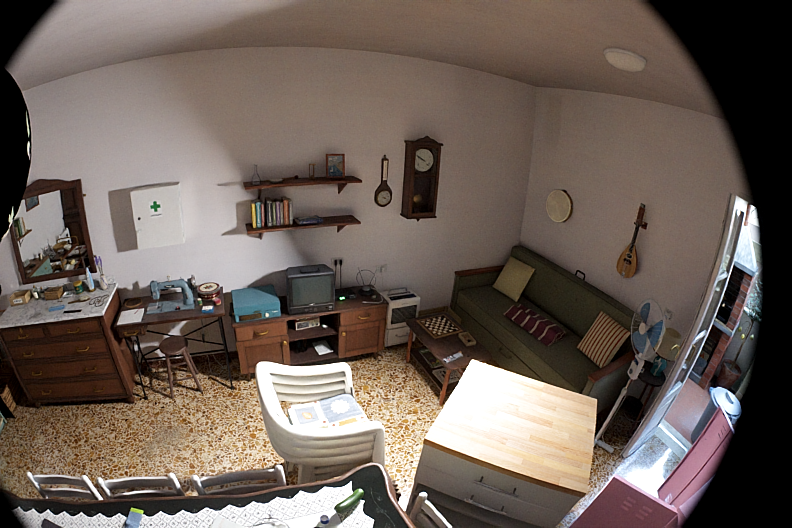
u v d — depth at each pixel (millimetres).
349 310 2996
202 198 2624
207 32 1650
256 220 2720
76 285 2344
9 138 125
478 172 3357
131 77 2006
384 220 3243
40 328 2021
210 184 2601
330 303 2909
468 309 3601
